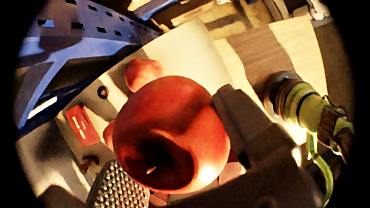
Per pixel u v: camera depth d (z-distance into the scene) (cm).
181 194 41.0
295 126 37.0
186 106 7.1
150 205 36.9
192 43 29.7
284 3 77.5
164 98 7.1
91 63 83.6
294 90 34.8
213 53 29.9
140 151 7.9
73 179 42.9
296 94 33.8
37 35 6.7
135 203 8.5
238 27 103.0
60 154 42.7
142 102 7.3
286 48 43.8
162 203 36.1
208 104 7.9
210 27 105.2
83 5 14.1
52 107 41.0
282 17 83.8
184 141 6.7
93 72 82.9
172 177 7.7
